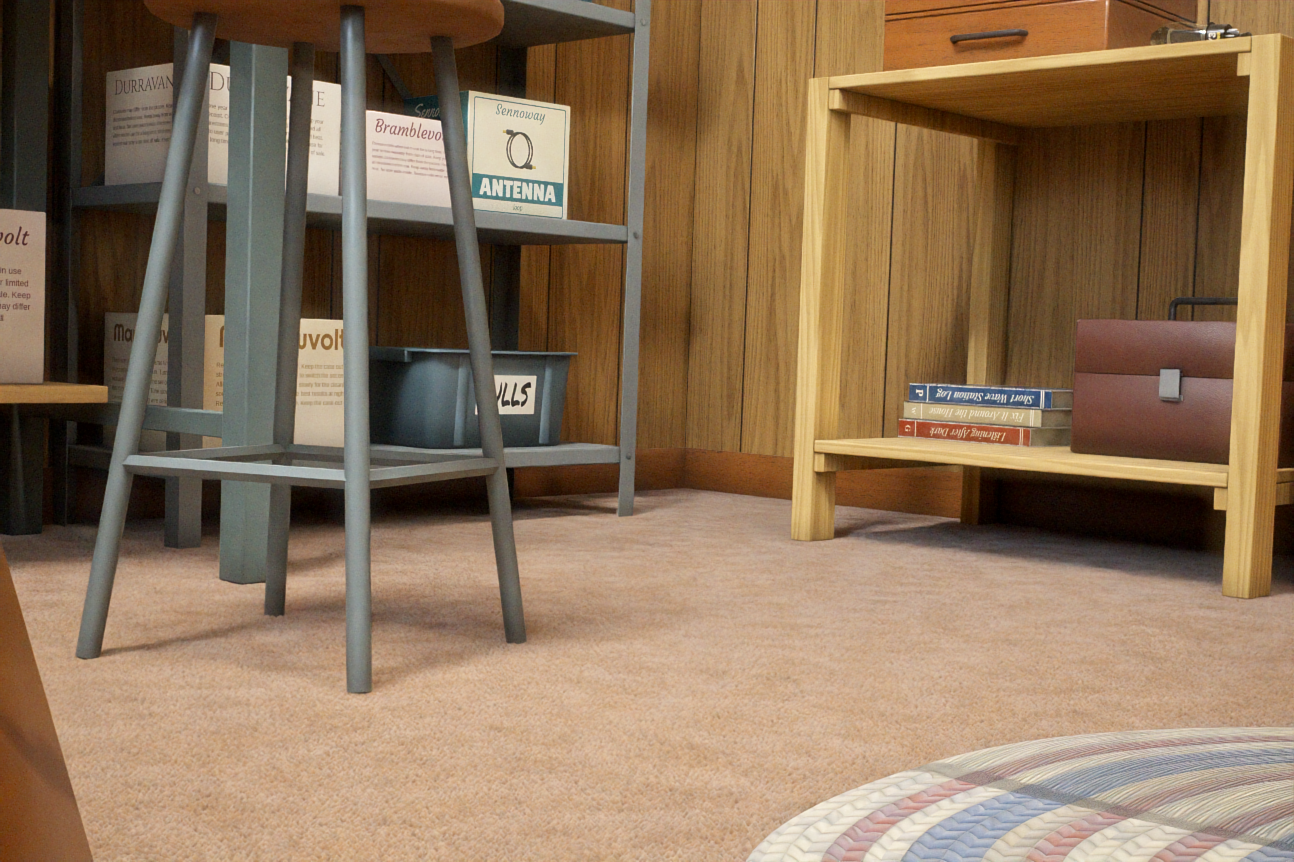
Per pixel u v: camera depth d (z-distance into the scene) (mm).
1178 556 2702
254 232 2040
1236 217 2826
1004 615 2034
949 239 3199
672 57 3545
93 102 2621
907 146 3258
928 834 1076
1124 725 1445
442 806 1126
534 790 1173
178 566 2199
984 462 2503
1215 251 2851
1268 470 2254
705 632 1839
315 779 1186
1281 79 2206
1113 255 2975
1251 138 2224
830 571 2370
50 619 1774
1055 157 3048
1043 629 1940
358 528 1478
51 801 96
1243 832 1110
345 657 1623
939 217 3213
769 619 1940
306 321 2563
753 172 3513
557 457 2892
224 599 1946
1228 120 2832
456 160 1676
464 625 1831
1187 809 1163
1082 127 3011
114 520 1579
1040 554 2648
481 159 2849
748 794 1177
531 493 3320
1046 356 3067
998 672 1666
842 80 2662
